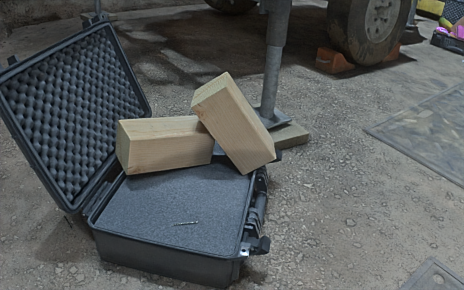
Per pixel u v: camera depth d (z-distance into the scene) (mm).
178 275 643
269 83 1056
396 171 1023
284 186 931
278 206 862
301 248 748
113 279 640
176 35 2077
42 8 2258
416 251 746
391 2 1774
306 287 659
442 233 797
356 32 1607
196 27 2265
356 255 735
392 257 731
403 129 1246
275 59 1016
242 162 788
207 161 829
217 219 683
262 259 716
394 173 1013
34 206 782
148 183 760
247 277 674
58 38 1945
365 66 1857
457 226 818
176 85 1442
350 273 691
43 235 710
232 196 745
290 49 1993
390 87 1622
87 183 703
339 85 1579
